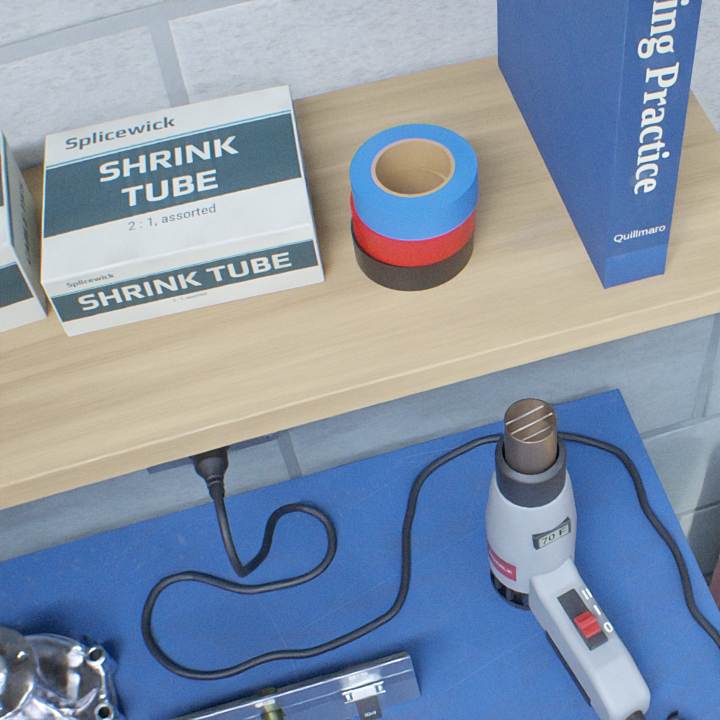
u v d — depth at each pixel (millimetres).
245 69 647
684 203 643
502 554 854
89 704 851
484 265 610
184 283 565
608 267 591
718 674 913
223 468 804
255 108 604
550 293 602
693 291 608
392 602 931
